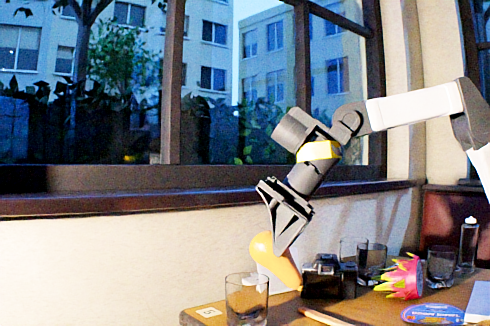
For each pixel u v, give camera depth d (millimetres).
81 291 640
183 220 786
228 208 862
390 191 1346
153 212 741
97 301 660
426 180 1572
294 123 644
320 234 1076
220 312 706
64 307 616
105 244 675
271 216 615
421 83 1547
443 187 1427
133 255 712
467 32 1467
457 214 1379
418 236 1539
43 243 597
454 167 1464
